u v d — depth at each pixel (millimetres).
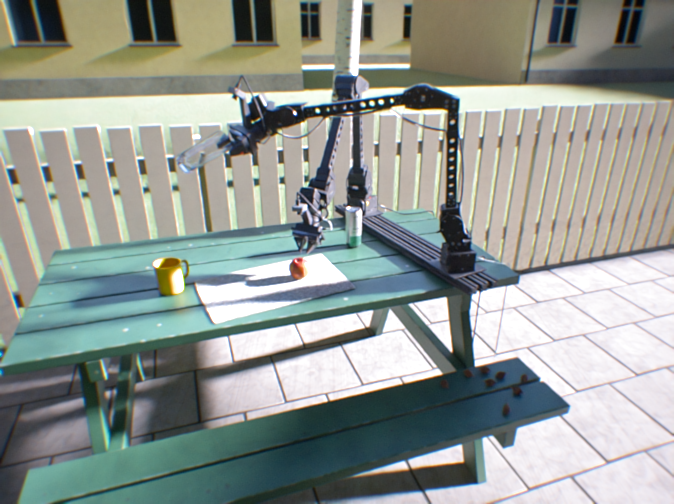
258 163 2299
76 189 2080
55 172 2026
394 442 1322
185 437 1331
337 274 1590
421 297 1501
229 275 1576
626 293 2985
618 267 3321
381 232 1857
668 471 1768
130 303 1417
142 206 2201
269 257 1714
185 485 1190
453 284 1529
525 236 3059
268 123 1403
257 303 1415
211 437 1332
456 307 1601
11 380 2190
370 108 1385
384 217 2008
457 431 1361
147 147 2106
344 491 1680
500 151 2737
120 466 1240
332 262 1683
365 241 1860
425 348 1877
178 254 1730
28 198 2032
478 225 2896
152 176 2163
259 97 1392
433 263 1597
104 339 1250
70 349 1210
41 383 2174
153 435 1905
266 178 2342
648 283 3109
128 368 1655
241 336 2527
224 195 2307
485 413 1426
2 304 2172
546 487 1700
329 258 1711
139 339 1252
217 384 2181
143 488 1181
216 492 1173
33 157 1977
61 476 1209
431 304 2843
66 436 1893
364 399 1476
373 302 1446
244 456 1287
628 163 3101
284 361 2340
